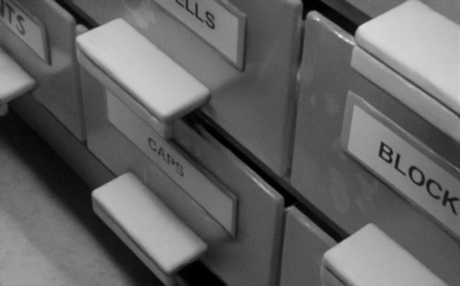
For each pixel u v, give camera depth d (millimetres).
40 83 497
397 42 239
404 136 282
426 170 280
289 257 440
